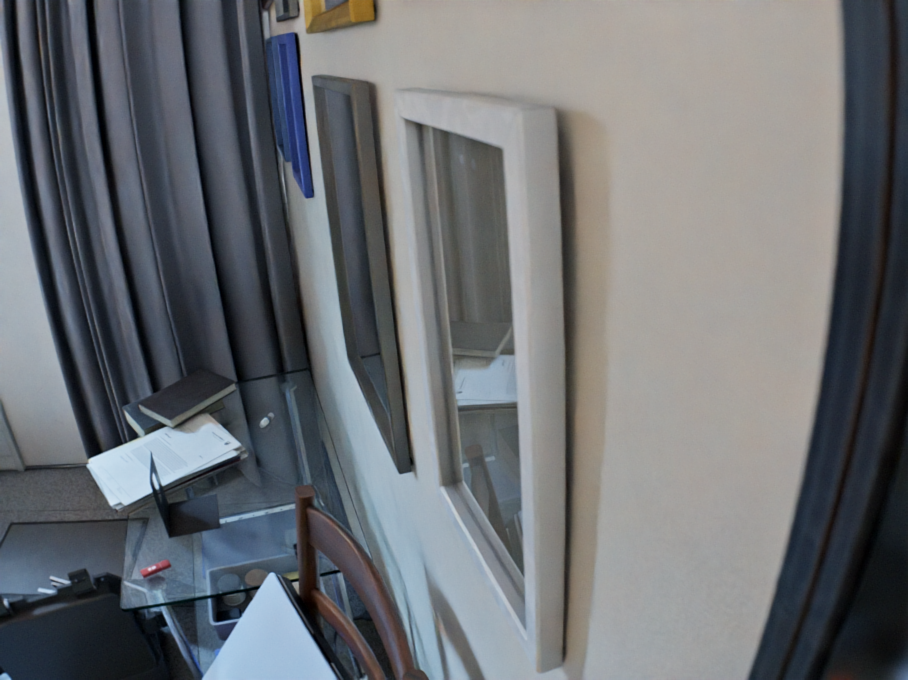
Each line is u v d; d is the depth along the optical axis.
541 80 0.314
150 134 1.944
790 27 0.160
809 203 0.171
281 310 2.147
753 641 0.224
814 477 0.120
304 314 2.254
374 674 0.818
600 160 0.278
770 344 0.199
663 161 0.235
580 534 0.370
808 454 0.126
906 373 0.095
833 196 0.161
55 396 2.397
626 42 0.239
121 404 2.231
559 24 0.284
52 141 1.811
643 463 0.290
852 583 0.115
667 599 0.285
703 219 0.220
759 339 0.204
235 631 1.013
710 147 0.208
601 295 0.301
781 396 0.197
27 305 2.234
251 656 0.959
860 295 0.100
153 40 1.843
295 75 1.244
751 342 0.208
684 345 0.246
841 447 0.111
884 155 0.087
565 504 0.384
